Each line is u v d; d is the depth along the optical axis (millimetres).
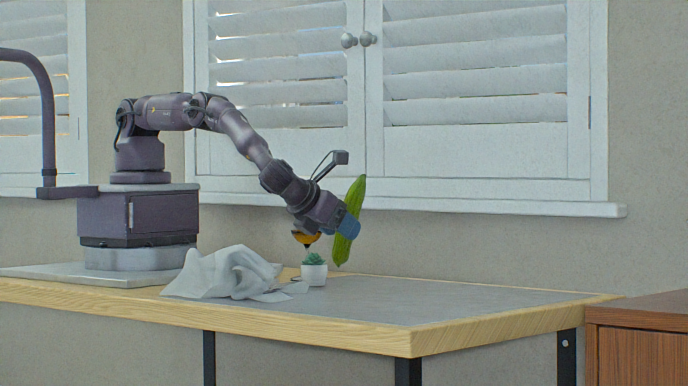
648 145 2254
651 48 2244
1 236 3725
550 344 2410
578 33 2352
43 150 2589
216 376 3081
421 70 2652
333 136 2794
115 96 3324
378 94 2698
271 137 2930
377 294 2311
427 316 2003
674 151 2219
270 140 2933
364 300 2222
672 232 2227
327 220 2275
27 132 3669
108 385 3385
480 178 2572
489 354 2510
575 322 2153
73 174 3470
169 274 2554
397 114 2675
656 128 2242
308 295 2306
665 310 1743
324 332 1973
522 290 2352
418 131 2626
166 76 3177
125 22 3285
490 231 2499
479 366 2528
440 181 2583
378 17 2691
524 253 2445
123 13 3289
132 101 2696
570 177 2374
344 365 2784
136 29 3254
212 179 3070
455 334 1924
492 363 2506
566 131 2378
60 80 3500
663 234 2239
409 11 2653
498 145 2487
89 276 2530
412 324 1914
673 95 2217
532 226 2430
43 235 3574
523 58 2461
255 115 2966
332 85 2787
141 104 2663
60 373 3538
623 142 2288
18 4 3628
